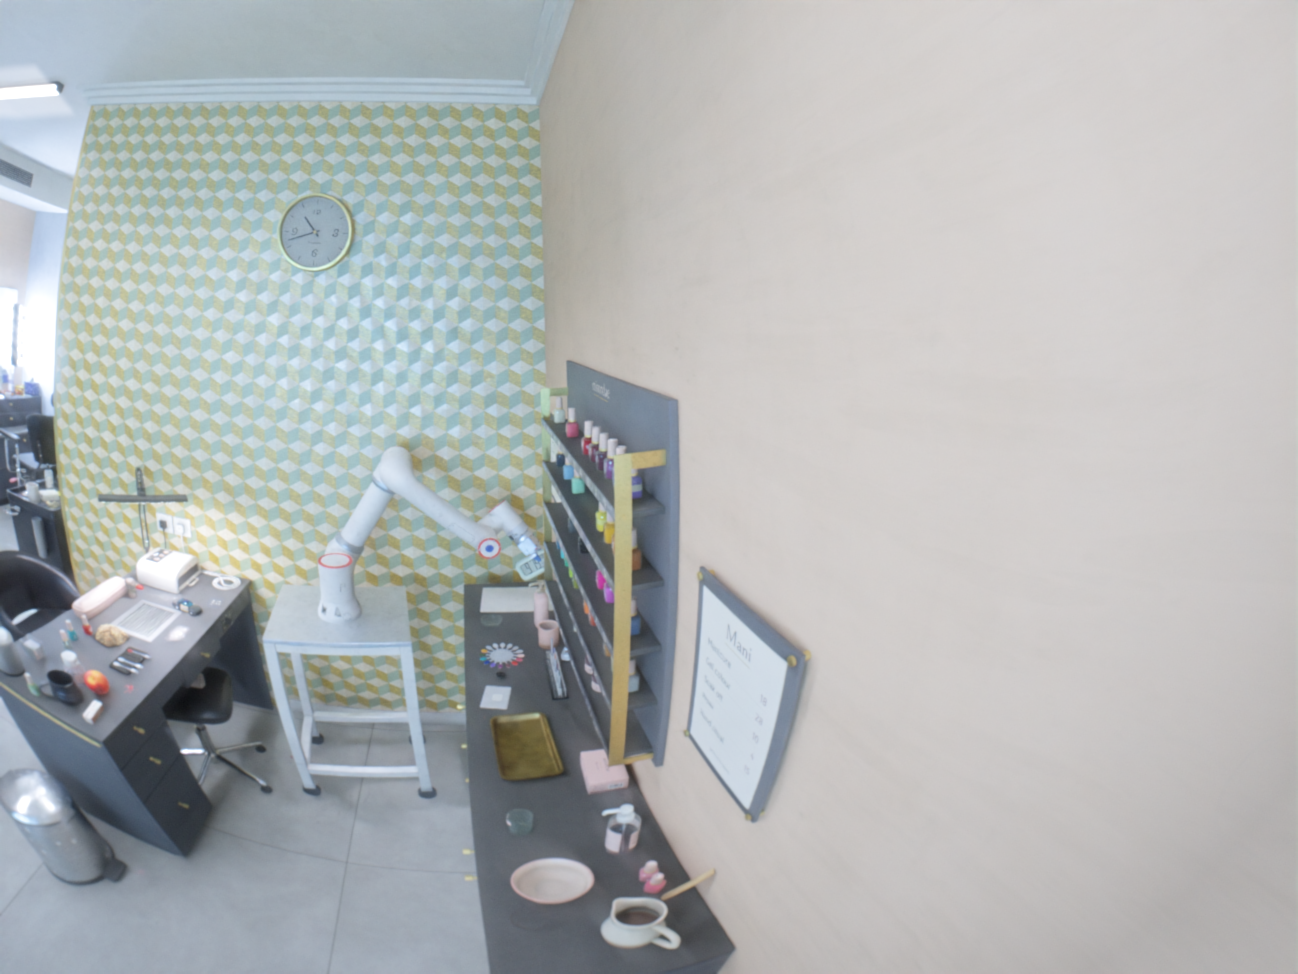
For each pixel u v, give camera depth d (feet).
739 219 1.801
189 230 6.163
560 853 1.049
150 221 6.105
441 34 5.904
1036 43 0.631
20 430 8.334
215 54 5.936
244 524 5.115
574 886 0.699
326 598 3.949
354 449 5.663
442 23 5.673
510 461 5.869
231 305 5.969
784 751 0.835
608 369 3.456
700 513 1.871
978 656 0.441
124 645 2.572
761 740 0.915
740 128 1.804
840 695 0.770
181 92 6.567
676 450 2.162
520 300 6.508
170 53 5.772
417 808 2.621
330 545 4.594
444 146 6.994
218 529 5.023
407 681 3.469
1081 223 0.542
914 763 0.362
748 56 1.734
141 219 6.090
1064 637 0.257
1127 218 0.443
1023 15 0.652
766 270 1.600
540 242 6.768
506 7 5.410
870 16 1.100
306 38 5.786
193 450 5.305
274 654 3.217
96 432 5.082
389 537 5.365
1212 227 0.254
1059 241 0.588
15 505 4.232
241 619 4.553
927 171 0.933
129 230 6.015
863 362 1.094
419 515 5.510
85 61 5.632
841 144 1.240
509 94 7.209
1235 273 0.189
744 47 1.760
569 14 5.098
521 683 3.095
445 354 6.183
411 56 6.384
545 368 6.284
